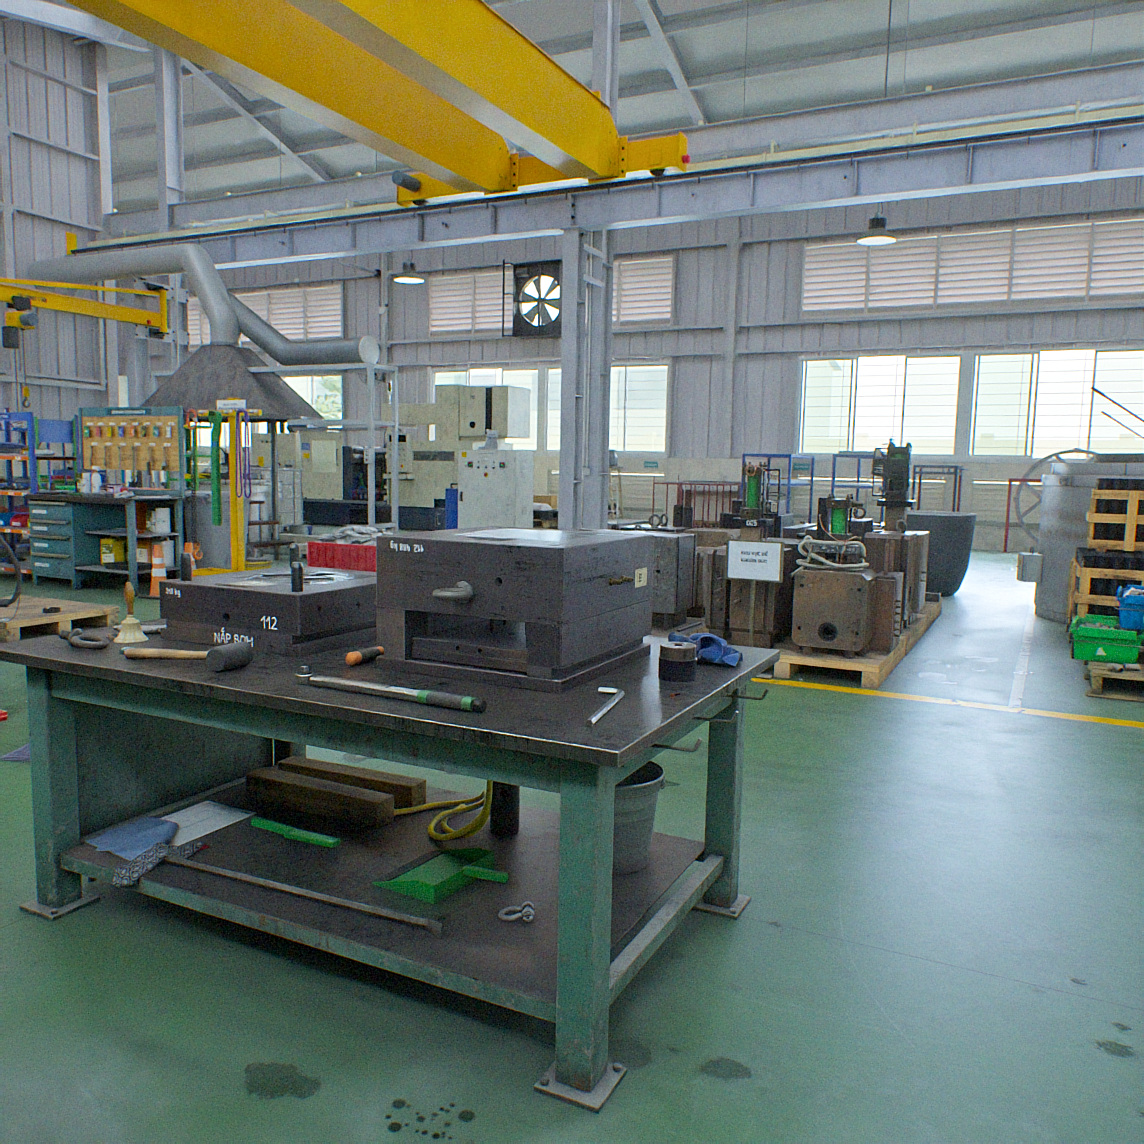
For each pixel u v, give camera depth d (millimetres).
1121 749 4274
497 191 11749
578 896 1799
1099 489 6869
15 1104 1786
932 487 16050
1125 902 2732
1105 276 14707
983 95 10161
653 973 2295
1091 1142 1742
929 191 9703
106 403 16511
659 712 1926
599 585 2201
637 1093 1853
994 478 15563
